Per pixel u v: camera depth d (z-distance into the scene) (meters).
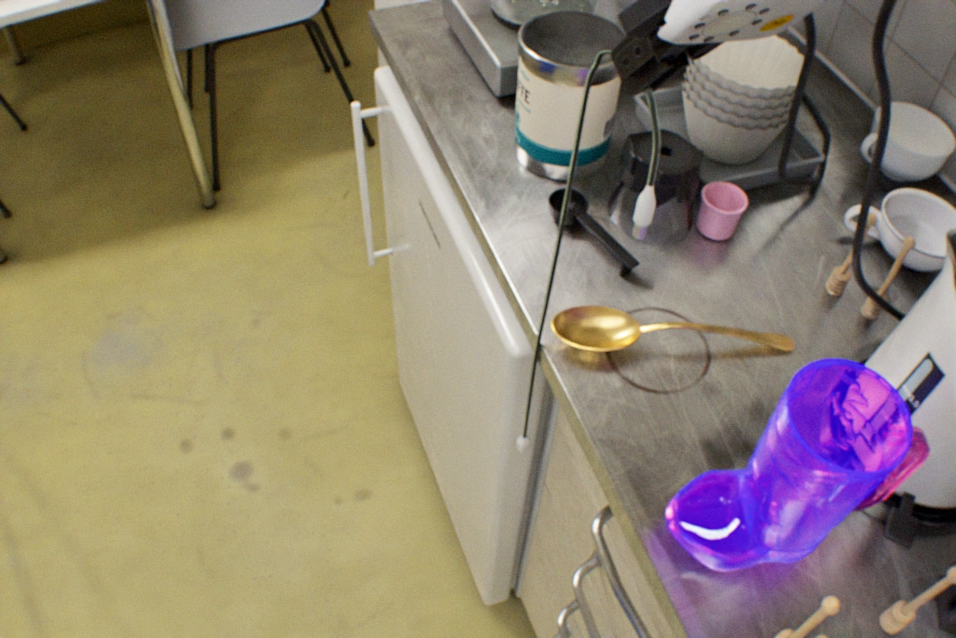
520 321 0.796
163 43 1.734
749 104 0.826
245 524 1.586
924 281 0.817
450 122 0.956
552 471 0.970
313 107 2.448
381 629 1.462
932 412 0.560
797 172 0.900
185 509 1.600
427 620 1.476
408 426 1.744
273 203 2.172
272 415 1.751
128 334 1.879
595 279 0.803
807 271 0.819
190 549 1.546
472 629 1.467
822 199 0.892
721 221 0.818
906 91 0.947
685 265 0.819
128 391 1.777
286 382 1.807
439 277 1.065
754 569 0.614
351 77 2.552
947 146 0.883
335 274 2.014
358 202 2.180
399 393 1.797
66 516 1.574
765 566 0.615
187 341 1.871
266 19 1.933
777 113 0.843
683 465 0.673
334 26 2.754
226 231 2.102
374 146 2.331
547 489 1.015
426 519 1.608
